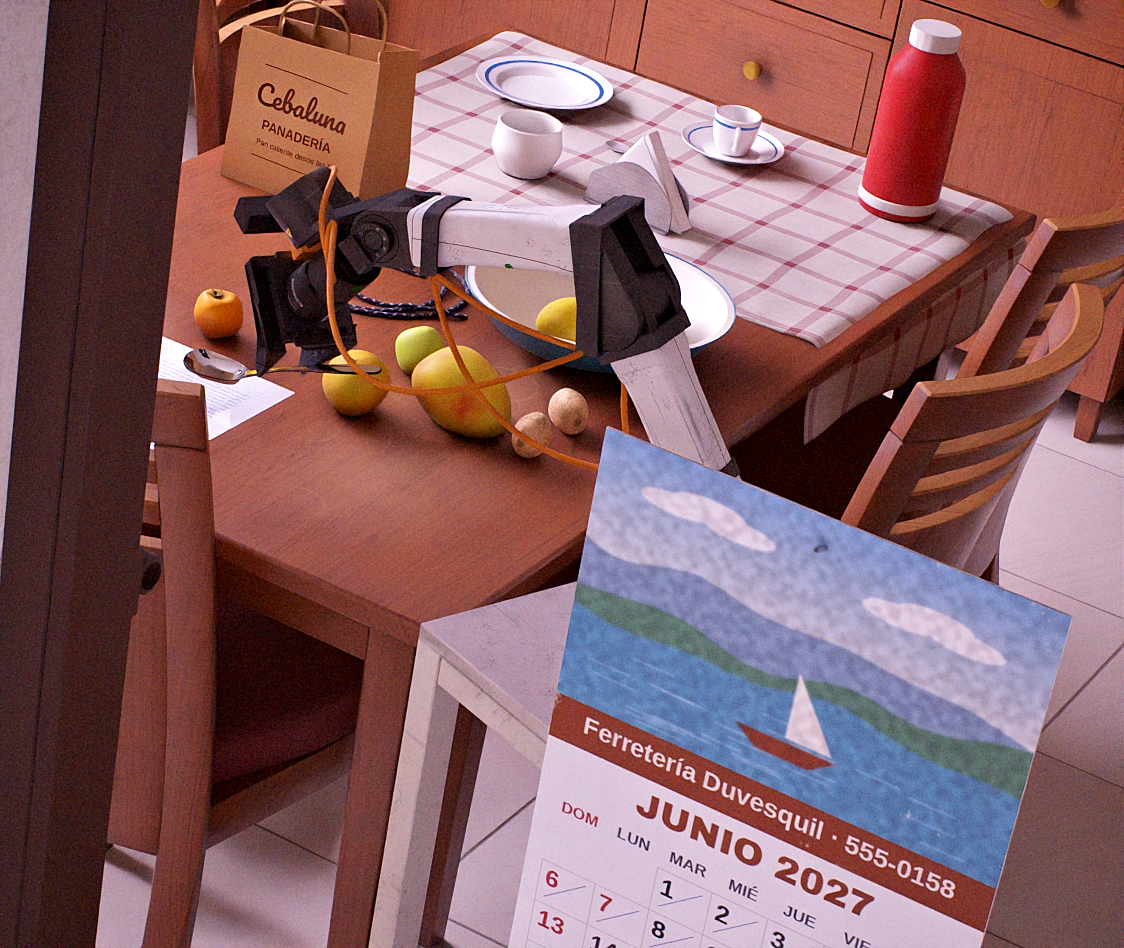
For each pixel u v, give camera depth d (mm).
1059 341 3425
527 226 2898
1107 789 4392
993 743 1318
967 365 3745
